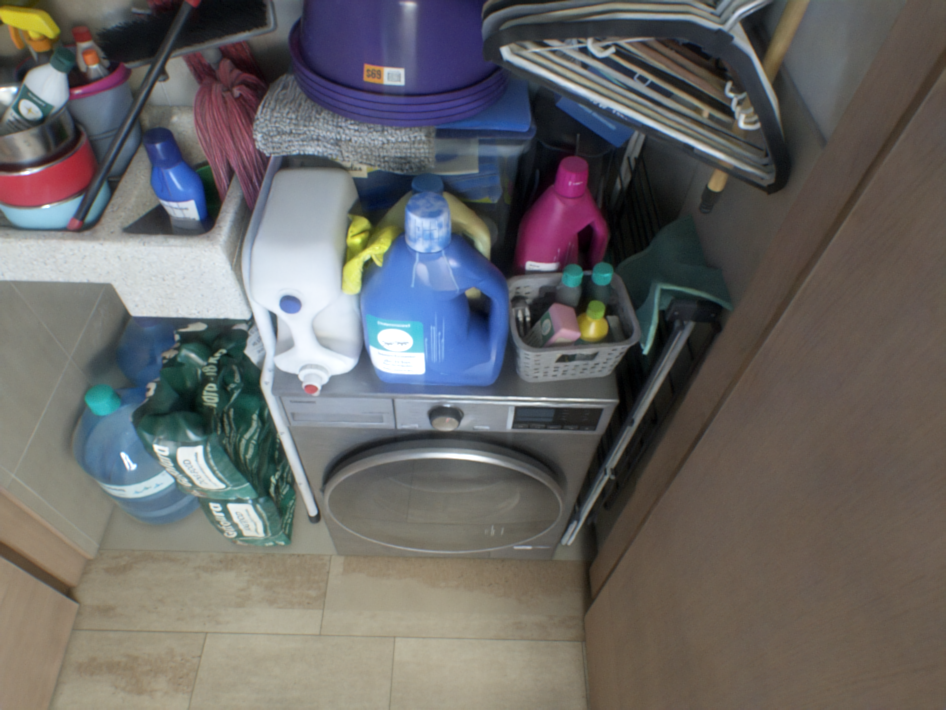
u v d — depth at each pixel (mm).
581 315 1060
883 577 517
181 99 1395
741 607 769
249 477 1457
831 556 590
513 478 1256
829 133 739
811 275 645
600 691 1469
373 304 953
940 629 455
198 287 1229
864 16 680
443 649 1644
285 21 1256
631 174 1346
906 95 554
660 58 805
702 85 833
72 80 1183
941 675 452
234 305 1270
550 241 1088
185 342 1446
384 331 982
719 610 832
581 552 1807
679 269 1066
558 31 644
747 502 765
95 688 1569
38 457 1505
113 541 1789
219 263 1176
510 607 1711
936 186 476
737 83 832
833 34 737
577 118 1043
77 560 1710
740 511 783
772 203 849
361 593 1722
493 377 1080
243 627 1662
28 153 1073
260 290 924
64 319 1589
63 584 1681
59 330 1570
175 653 1621
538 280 1121
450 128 1015
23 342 1441
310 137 1010
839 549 578
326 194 990
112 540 1790
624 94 754
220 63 1128
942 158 471
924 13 535
